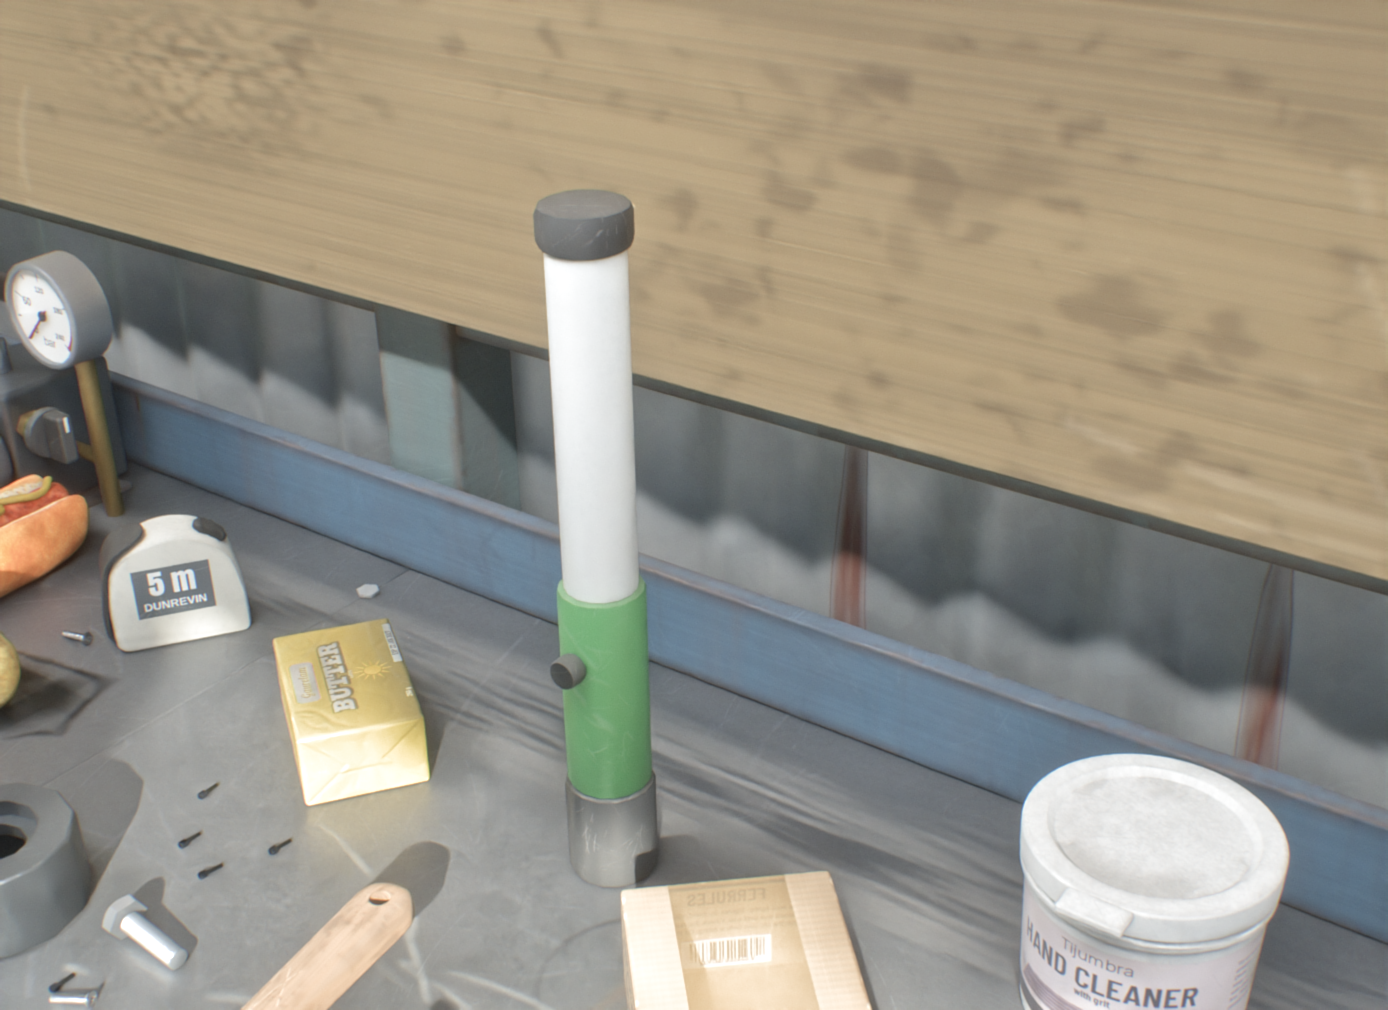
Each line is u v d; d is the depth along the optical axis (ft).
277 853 2.592
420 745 2.707
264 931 2.438
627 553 2.268
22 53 3.351
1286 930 2.406
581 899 2.488
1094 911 2.011
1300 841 2.390
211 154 3.131
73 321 3.249
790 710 2.886
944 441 2.419
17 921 2.384
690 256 2.557
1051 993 2.174
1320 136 1.940
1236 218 2.037
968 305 2.305
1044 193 2.172
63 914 2.443
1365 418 2.042
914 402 2.422
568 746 2.433
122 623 3.065
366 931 2.238
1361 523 2.098
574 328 2.096
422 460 3.307
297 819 2.664
